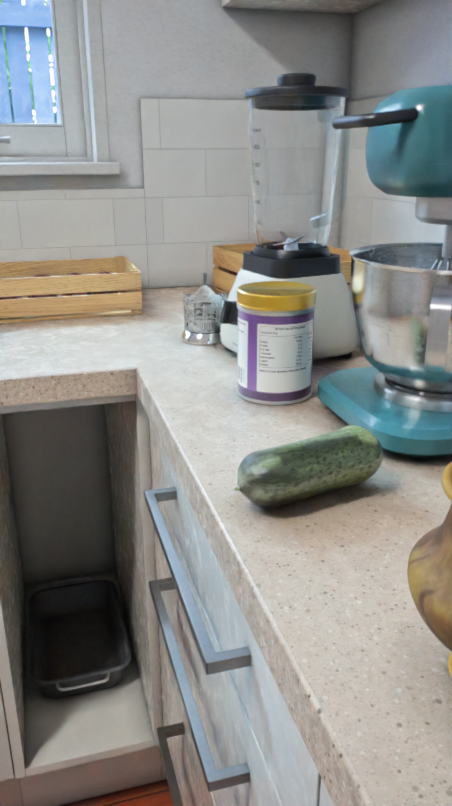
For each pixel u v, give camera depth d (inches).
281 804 20.95
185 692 28.07
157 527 30.25
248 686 23.42
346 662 16.17
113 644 58.46
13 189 55.09
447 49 45.85
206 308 42.11
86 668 55.87
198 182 58.68
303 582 19.19
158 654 46.66
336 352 38.83
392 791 12.91
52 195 55.77
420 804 12.65
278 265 36.64
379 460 23.63
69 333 45.71
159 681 47.48
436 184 24.68
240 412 31.74
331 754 14.22
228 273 56.64
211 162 58.41
